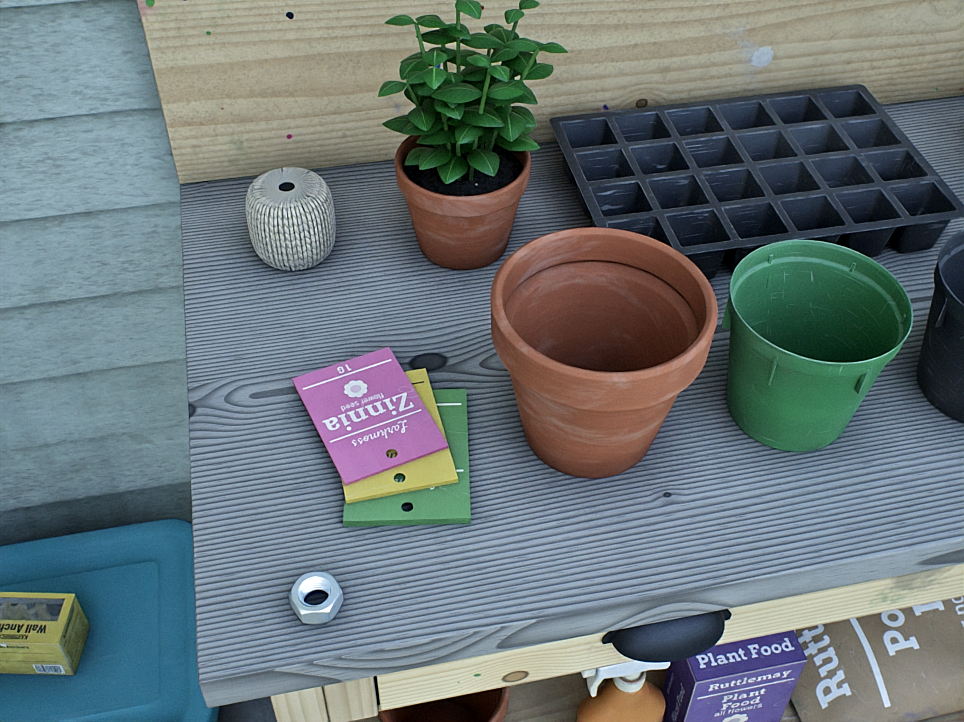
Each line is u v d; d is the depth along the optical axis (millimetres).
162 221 1158
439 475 807
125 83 1031
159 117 1072
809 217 1004
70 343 1242
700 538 785
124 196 1116
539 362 713
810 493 816
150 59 1022
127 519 1481
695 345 723
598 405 721
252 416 858
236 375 888
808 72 1133
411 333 926
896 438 855
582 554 774
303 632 727
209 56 976
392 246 1005
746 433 853
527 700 1375
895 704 1342
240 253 994
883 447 848
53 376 1280
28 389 1284
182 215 1031
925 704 1351
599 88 1091
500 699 1257
